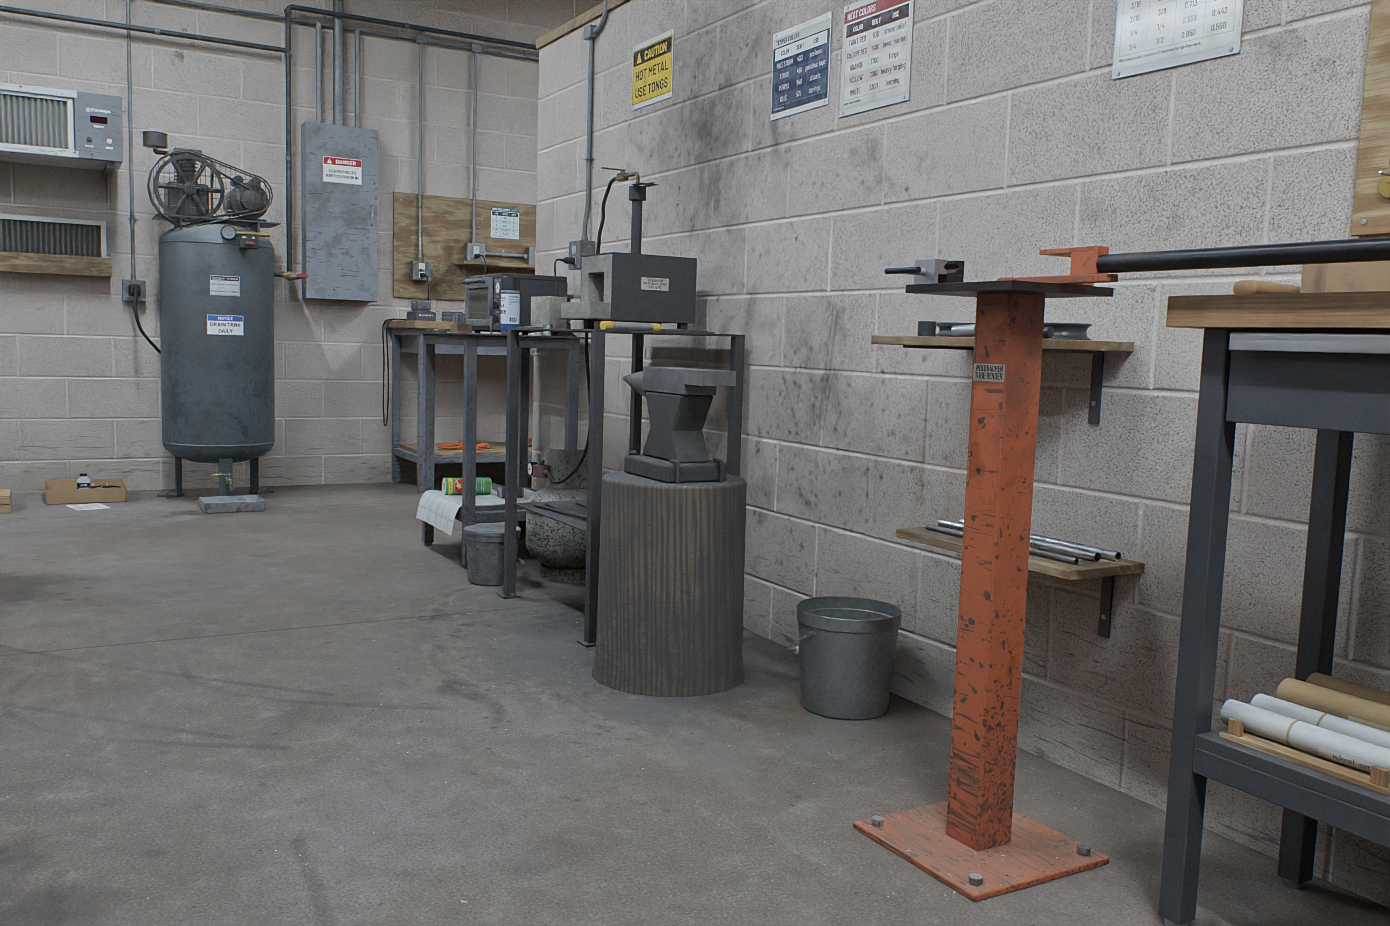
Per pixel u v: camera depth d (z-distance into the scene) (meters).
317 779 2.135
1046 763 2.341
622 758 2.293
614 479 2.749
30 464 5.544
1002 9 2.419
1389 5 1.717
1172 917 1.673
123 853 1.812
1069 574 2.042
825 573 3.015
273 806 2.008
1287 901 1.776
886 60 2.744
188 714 2.470
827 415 2.990
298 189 6.015
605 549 2.771
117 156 5.210
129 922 1.603
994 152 2.449
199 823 1.930
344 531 4.791
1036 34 2.339
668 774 2.216
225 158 5.825
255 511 5.240
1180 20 2.042
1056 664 2.335
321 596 3.606
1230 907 1.751
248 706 2.535
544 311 3.527
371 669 2.843
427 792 2.091
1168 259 1.570
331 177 5.970
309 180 5.918
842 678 2.554
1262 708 1.663
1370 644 1.780
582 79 4.261
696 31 3.532
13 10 5.243
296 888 1.716
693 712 2.592
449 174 6.402
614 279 3.291
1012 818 2.029
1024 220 2.379
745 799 2.106
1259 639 1.945
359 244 6.078
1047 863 1.854
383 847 1.862
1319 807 1.475
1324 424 1.457
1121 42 2.153
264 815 1.970
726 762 2.289
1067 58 2.271
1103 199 2.203
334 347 6.193
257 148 5.895
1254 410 1.540
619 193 4.016
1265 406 1.526
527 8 6.520
